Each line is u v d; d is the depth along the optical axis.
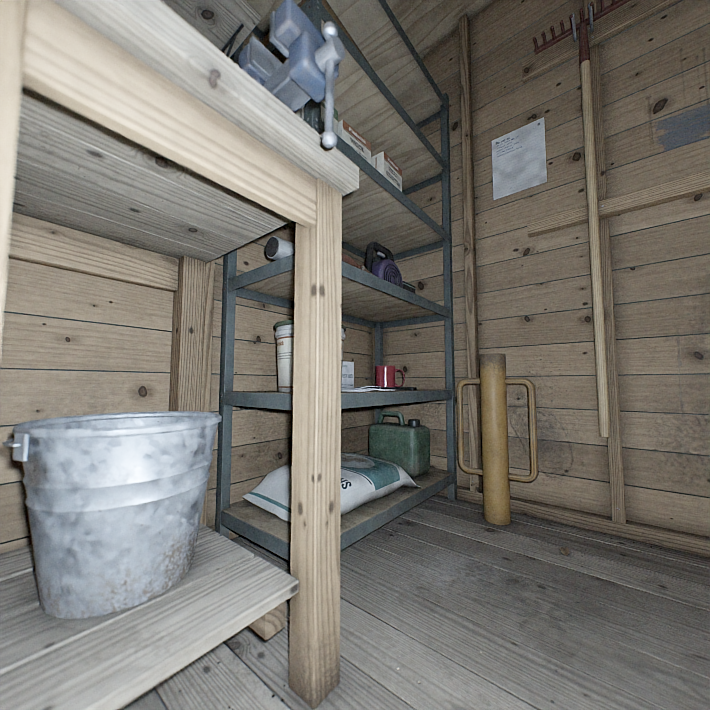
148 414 0.671
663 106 1.054
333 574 0.526
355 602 0.719
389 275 1.298
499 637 0.621
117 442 0.426
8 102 0.262
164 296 0.930
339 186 0.564
